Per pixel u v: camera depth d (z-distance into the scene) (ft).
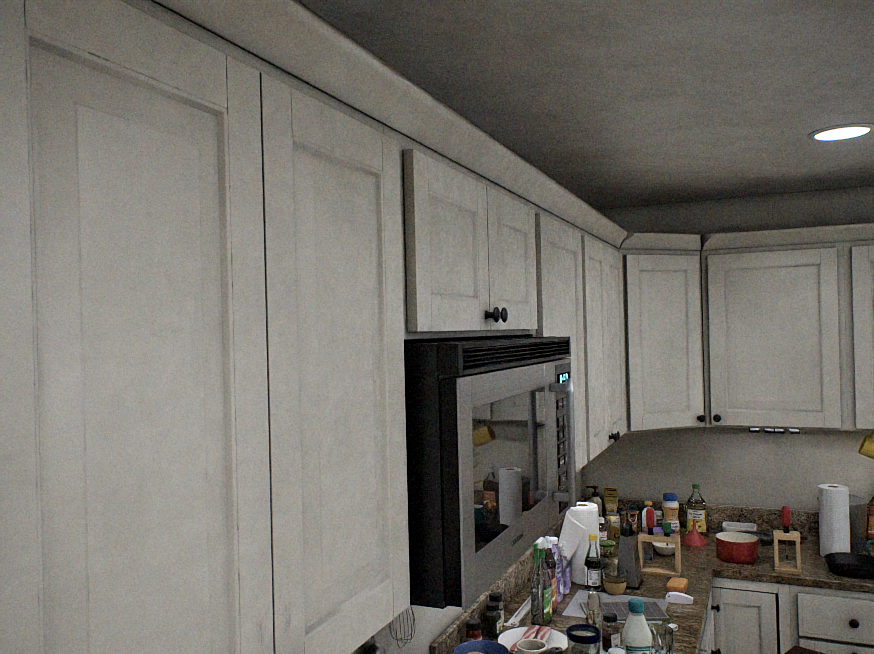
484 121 6.923
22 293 1.874
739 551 9.797
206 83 2.519
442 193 4.380
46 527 1.952
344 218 3.341
